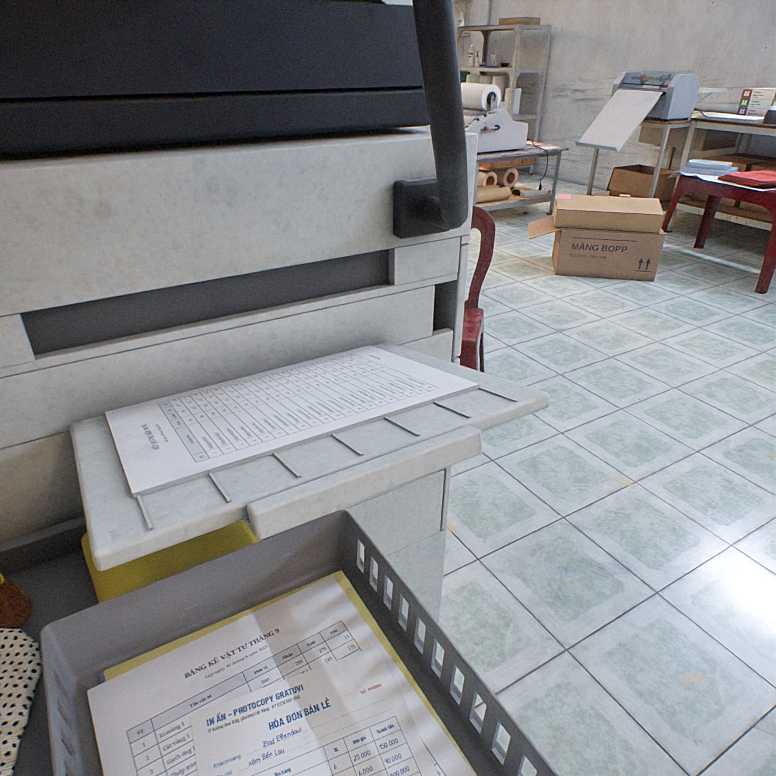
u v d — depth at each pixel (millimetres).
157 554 560
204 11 495
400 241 664
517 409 474
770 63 3981
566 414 2056
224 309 606
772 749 1070
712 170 3299
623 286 3179
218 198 540
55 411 549
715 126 3661
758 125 3447
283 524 367
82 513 610
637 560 1467
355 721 418
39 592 533
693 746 1074
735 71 4181
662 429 1976
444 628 1293
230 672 451
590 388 2216
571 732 1096
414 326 731
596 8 4982
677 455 1849
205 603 494
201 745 403
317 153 569
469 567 1446
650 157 4909
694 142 3834
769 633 1284
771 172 3182
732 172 3289
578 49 5235
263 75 541
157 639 483
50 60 457
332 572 549
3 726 419
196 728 413
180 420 517
